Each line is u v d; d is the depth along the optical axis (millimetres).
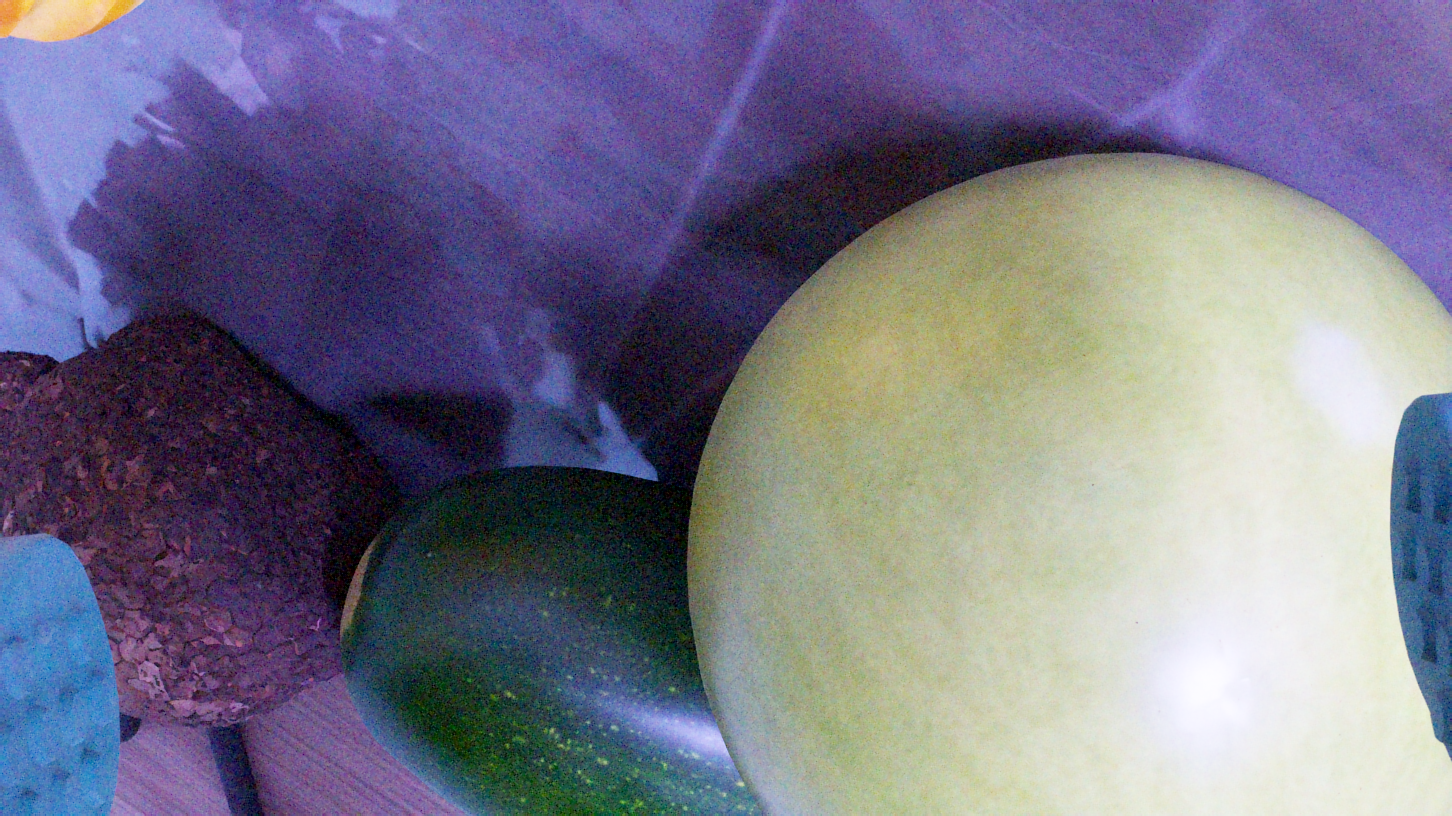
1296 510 169
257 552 274
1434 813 177
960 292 181
